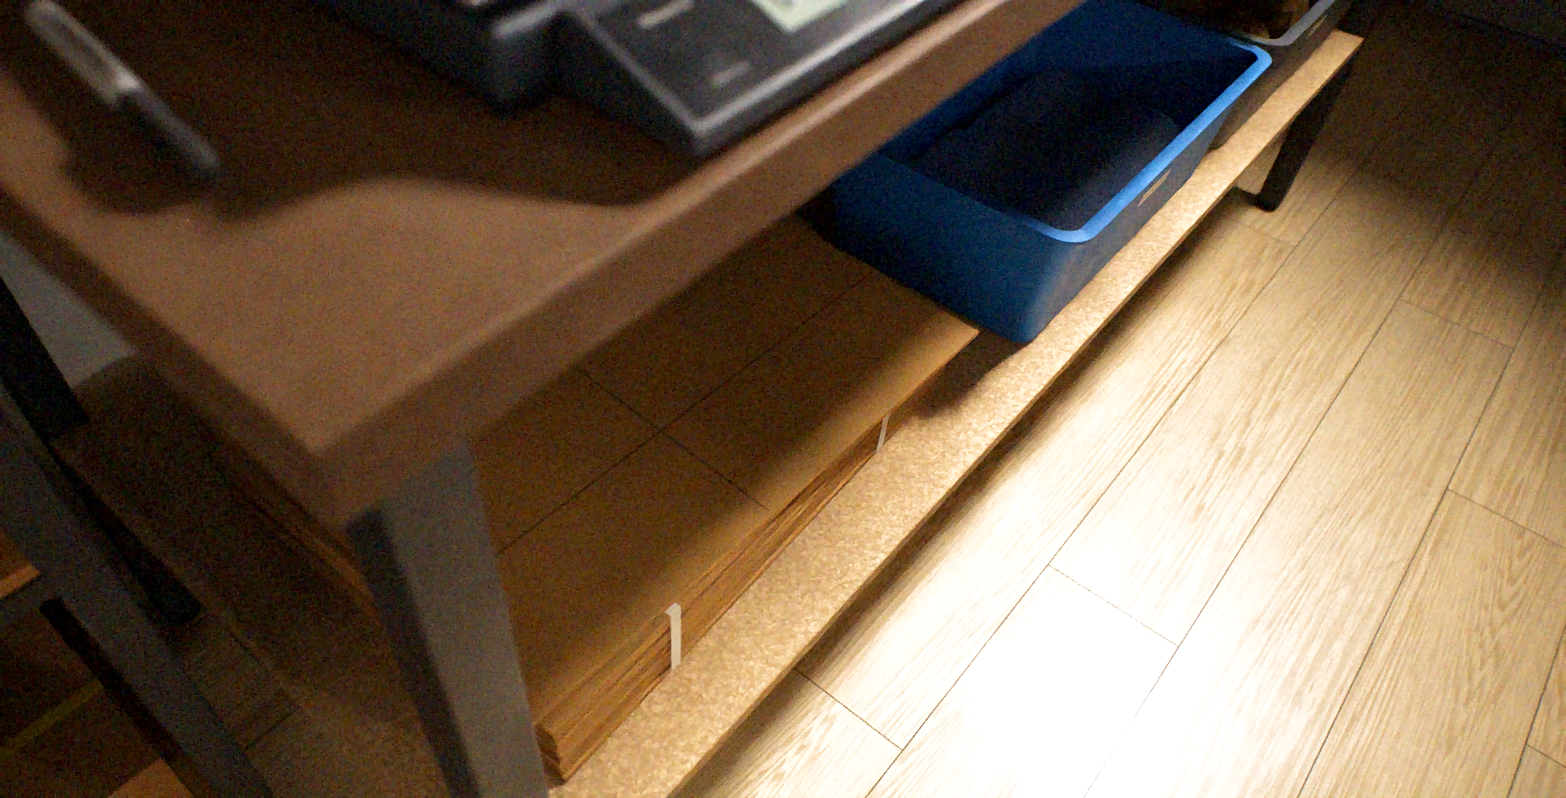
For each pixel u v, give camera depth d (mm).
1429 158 2038
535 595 783
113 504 932
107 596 610
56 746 777
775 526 884
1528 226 1899
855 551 933
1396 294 1750
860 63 391
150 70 366
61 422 974
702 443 892
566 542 817
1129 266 1226
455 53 341
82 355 1038
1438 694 1244
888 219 1130
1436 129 2112
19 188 318
